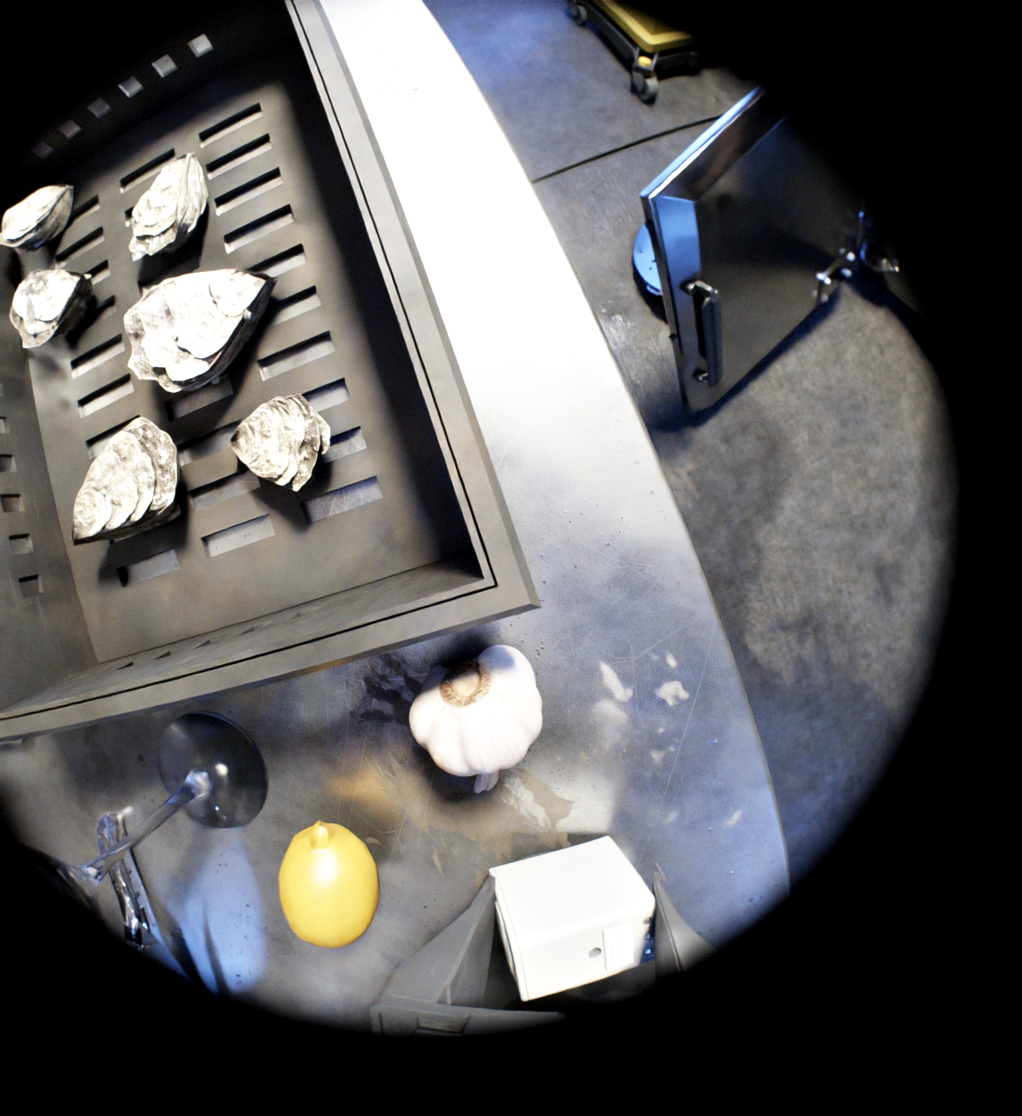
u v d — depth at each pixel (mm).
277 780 237
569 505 214
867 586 928
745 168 490
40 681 216
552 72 1055
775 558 967
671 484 1006
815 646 947
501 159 221
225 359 221
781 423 967
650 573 208
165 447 220
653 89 966
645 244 986
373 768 228
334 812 231
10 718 185
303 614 209
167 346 210
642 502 209
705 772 202
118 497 216
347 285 228
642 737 207
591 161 1051
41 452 258
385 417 224
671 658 206
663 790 205
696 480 998
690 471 1000
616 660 210
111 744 255
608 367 212
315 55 164
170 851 248
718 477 990
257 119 239
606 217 1034
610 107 1031
